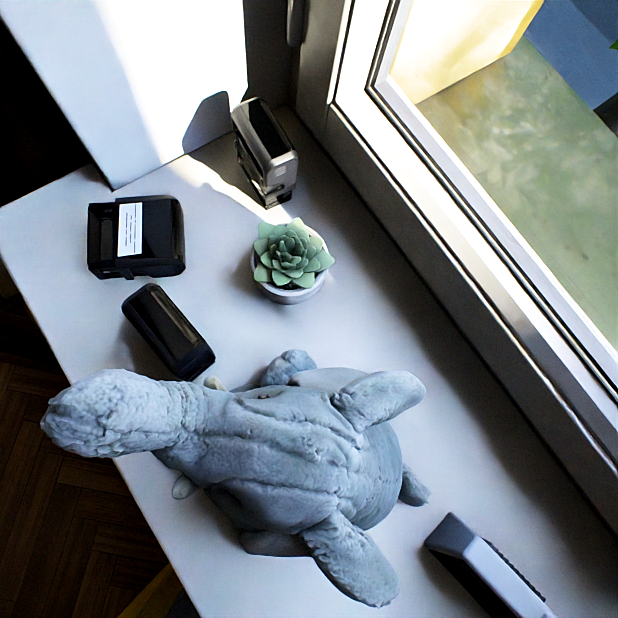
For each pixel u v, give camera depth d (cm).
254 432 24.1
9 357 124.3
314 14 36.8
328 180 53.0
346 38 35.7
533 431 47.4
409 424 46.4
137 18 35.1
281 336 47.7
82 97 38.2
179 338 37.4
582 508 45.6
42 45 32.6
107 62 36.8
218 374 46.1
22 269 47.2
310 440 24.3
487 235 38.8
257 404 25.8
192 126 49.6
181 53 40.3
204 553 41.7
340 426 25.9
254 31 43.1
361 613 41.5
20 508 114.9
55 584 111.2
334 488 24.8
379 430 35.6
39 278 47.1
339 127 43.5
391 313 49.4
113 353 45.8
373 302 49.5
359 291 49.7
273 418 24.9
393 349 48.3
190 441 24.2
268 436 24.0
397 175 40.7
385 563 26.8
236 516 26.6
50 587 111.0
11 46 128.8
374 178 43.2
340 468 25.4
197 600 40.7
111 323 46.5
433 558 43.3
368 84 41.2
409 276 50.7
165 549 41.6
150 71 40.0
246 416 24.9
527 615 35.5
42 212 49.1
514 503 45.2
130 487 42.7
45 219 48.9
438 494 44.8
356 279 50.1
